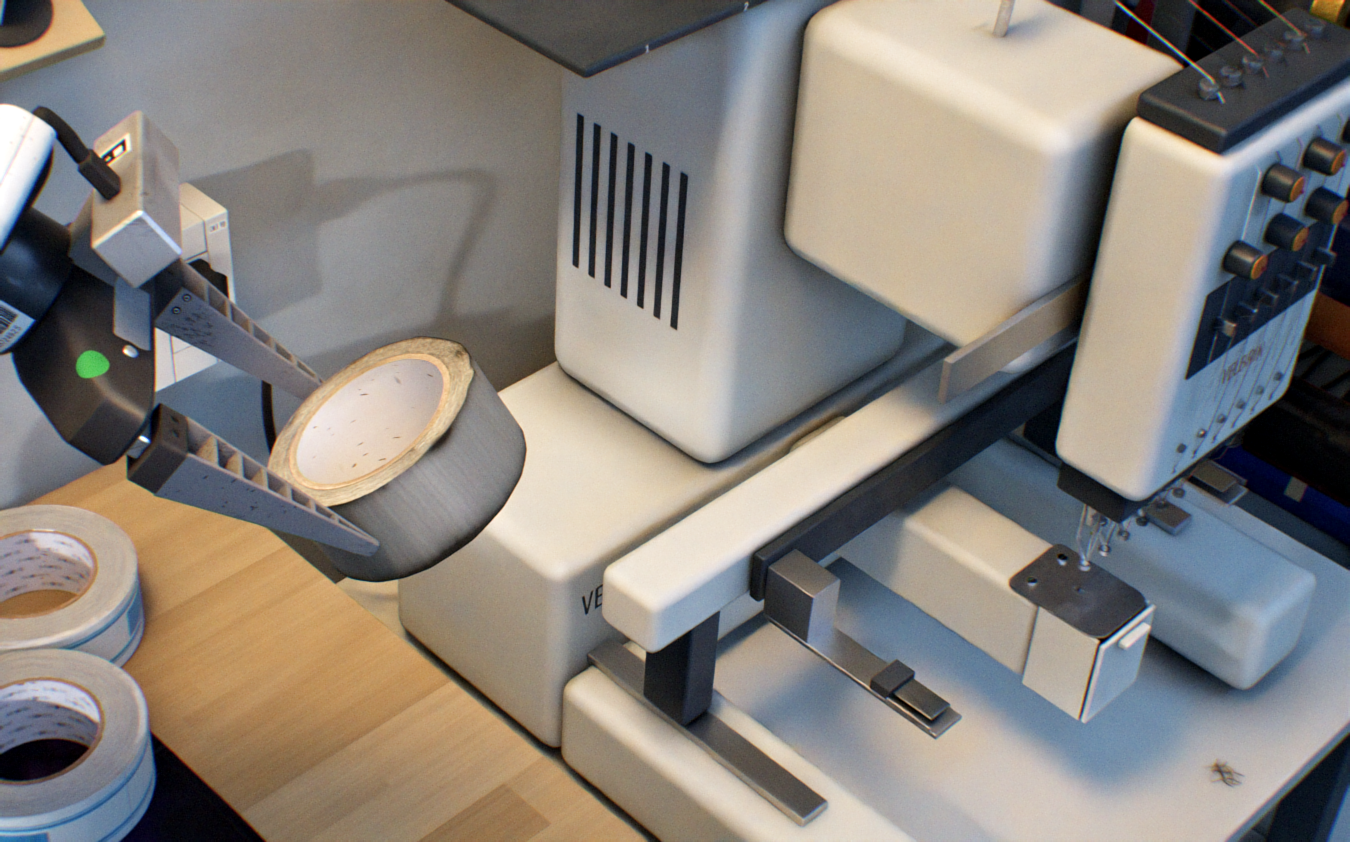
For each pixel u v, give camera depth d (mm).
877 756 1486
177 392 1465
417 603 1498
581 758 1417
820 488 1341
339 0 1399
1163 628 1558
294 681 1267
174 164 838
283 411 1554
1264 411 1857
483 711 1255
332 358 1566
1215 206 1118
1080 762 1492
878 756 1486
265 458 1565
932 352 1569
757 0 1189
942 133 1183
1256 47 1175
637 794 1382
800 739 1495
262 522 833
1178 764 1495
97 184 787
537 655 1402
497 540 1378
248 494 820
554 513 1385
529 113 1595
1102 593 1358
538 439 1446
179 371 1391
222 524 1377
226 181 1403
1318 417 1834
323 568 1679
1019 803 1458
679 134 1289
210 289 925
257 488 820
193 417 1488
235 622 1305
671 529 1302
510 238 1650
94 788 1127
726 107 1250
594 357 1455
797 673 1548
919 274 1244
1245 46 1146
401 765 1218
